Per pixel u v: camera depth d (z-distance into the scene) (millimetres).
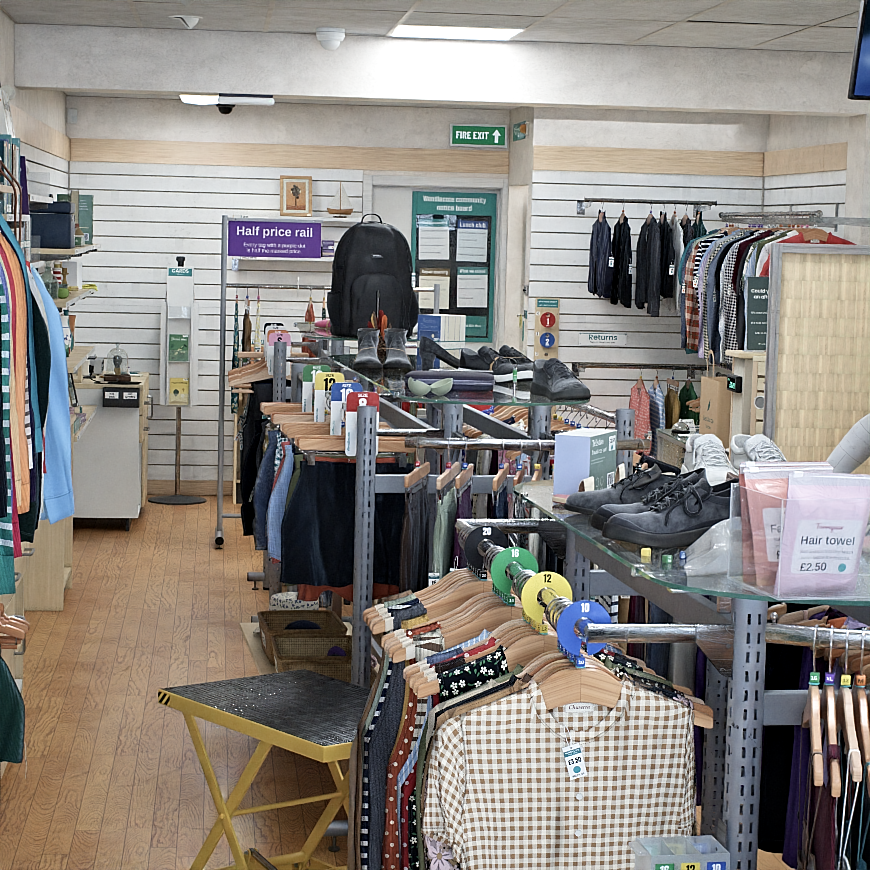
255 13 9493
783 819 4344
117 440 12301
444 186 14065
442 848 3356
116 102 13799
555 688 3331
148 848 6143
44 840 6195
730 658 3289
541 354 13097
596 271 12750
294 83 10397
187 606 10013
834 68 10656
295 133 13934
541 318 13045
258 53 10365
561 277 13078
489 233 14221
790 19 9130
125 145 13803
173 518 12959
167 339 13540
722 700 4500
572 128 13010
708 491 3655
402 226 14170
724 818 3321
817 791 3201
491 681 3443
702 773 4543
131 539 12064
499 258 14161
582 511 3971
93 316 13905
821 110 10671
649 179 13071
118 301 13911
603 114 13021
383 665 4276
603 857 3371
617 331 13159
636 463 5917
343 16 9520
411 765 3734
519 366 6642
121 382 12385
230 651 8990
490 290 14252
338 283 9198
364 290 9159
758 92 10630
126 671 8539
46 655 8810
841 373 6604
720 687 4497
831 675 3073
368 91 10436
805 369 6592
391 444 6230
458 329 7412
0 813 6463
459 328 7416
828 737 2983
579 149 12997
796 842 4186
